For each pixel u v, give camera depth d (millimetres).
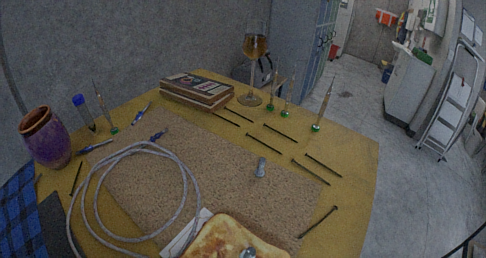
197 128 365
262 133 363
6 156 329
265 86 1439
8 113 323
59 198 209
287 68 1670
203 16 939
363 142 343
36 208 173
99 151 300
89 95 622
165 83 438
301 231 206
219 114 410
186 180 264
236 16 1157
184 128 364
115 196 233
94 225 192
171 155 299
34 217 158
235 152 318
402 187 1095
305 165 299
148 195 242
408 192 1044
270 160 309
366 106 2087
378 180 1187
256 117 404
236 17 1162
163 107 427
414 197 991
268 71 1344
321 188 261
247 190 259
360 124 1775
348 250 177
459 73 852
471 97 773
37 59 382
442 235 592
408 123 1646
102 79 646
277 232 207
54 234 154
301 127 381
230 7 1070
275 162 305
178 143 330
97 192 231
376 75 3101
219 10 1010
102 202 223
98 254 160
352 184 262
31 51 349
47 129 208
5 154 324
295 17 1358
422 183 1079
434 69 1161
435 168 1178
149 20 703
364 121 1821
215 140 340
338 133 366
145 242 189
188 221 216
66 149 252
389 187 1118
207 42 1061
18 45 289
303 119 403
